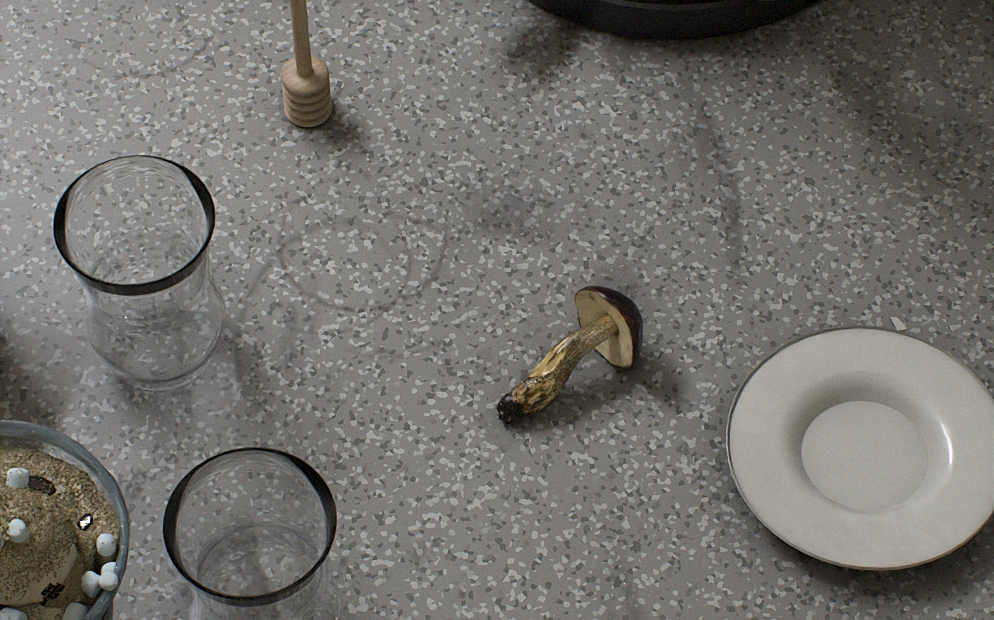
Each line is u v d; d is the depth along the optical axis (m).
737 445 1.013
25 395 1.042
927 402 1.025
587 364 1.048
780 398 1.025
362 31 1.140
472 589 0.995
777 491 1.003
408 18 1.144
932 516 0.997
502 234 1.082
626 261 1.075
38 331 1.058
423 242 1.080
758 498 1.001
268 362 1.050
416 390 1.042
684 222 1.085
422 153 1.105
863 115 1.114
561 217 1.087
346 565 1.001
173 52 1.134
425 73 1.127
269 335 1.057
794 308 1.062
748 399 1.025
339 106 1.118
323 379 1.045
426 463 1.025
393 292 1.067
